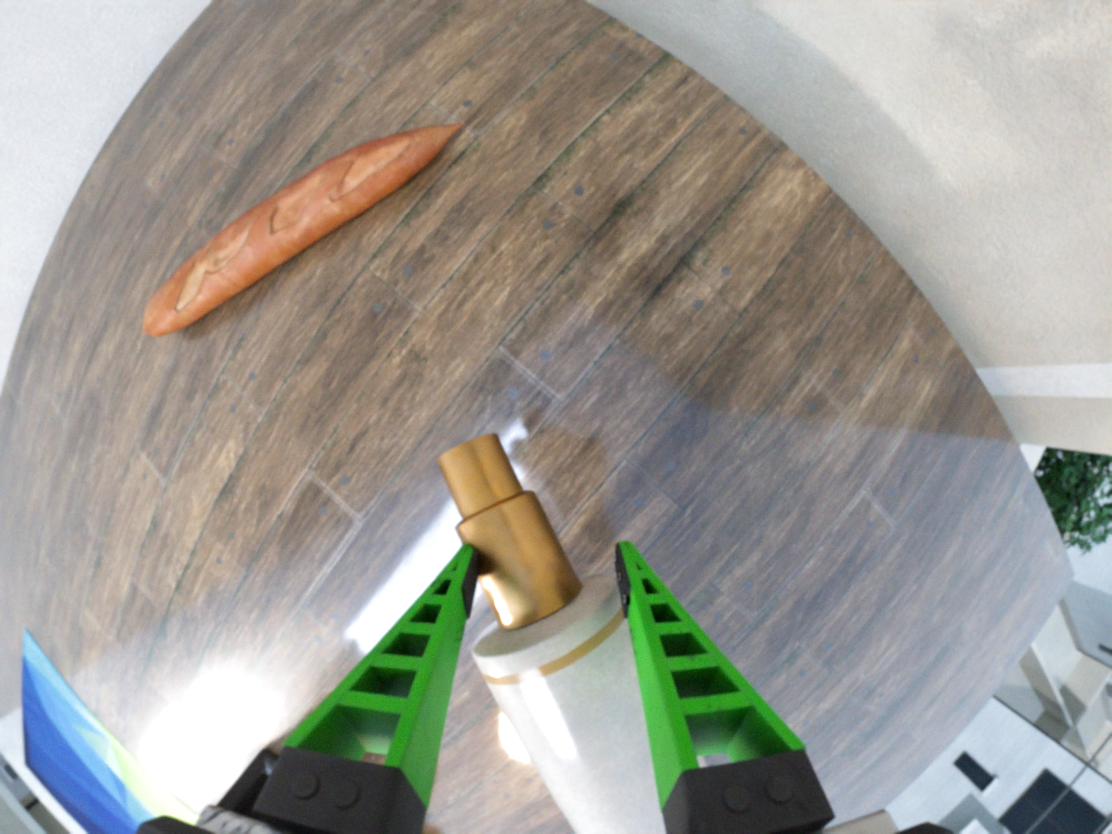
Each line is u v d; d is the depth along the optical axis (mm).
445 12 245
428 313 268
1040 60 130
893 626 284
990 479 271
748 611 283
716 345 267
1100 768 8466
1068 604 7065
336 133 256
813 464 272
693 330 266
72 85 220
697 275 263
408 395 273
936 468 271
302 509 281
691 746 52
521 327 268
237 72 250
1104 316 212
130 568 292
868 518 275
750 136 252
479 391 272
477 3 244
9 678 326
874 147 319
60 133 242
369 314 268
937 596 281
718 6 300
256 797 290
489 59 250
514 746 297
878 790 303
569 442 274
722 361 267
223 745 308
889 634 284
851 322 263
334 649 291
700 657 72
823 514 276
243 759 309
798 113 357
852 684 289
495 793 303
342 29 247
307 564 285
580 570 281
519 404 272
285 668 295
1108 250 175
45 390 278
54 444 283
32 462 286
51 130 230
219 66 249
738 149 253
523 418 273
